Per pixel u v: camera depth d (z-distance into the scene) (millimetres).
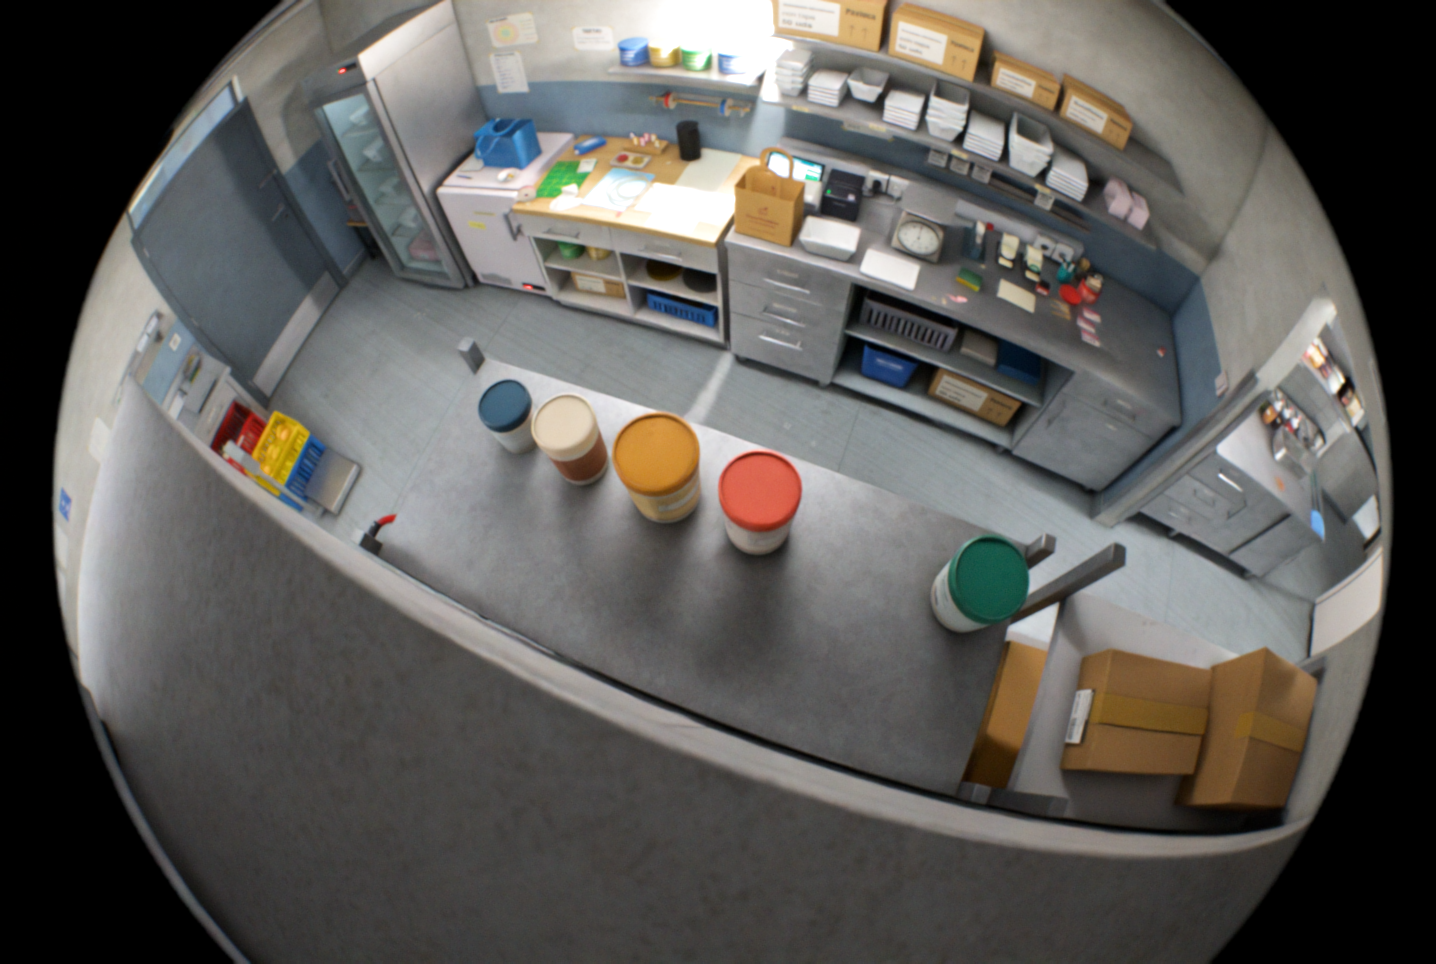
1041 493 2676
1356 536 2377
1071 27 1066
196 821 182
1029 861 190
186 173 1342
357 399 3012
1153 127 1250
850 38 1433
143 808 163
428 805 207
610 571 907
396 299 3290
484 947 181
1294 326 951
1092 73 1218
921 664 840
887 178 2136
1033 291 2031
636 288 2849
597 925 189
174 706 213
